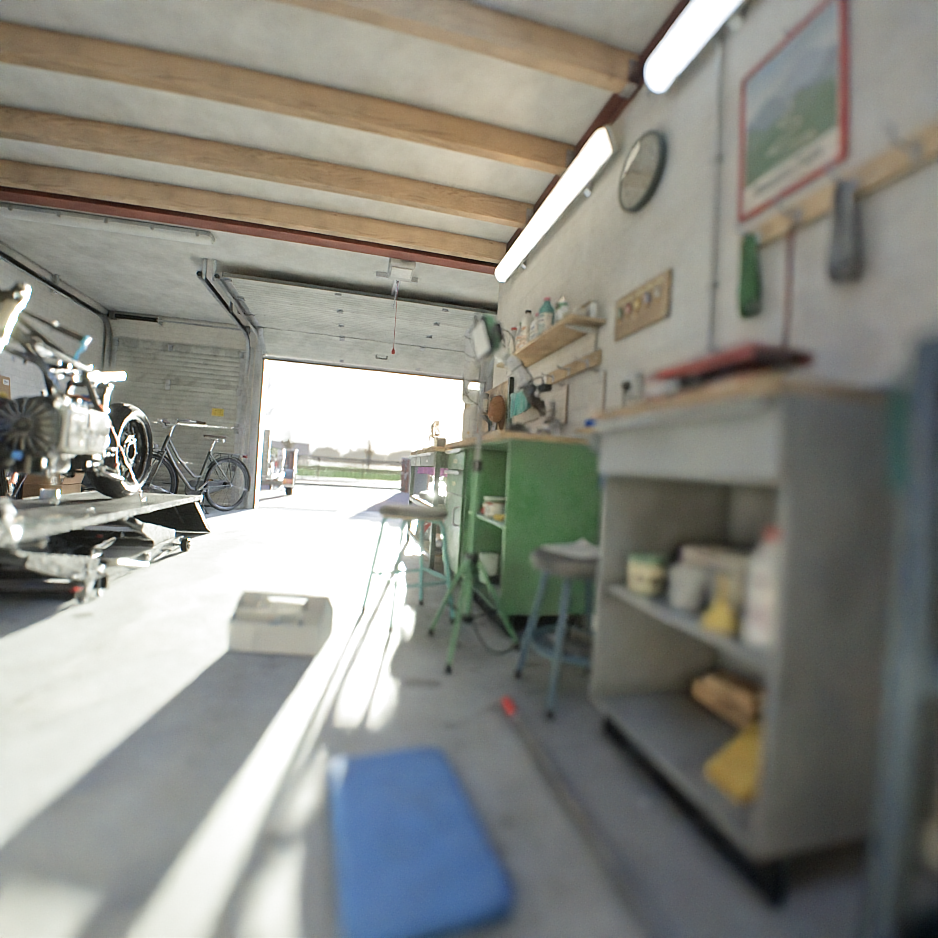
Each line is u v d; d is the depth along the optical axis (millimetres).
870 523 762
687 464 916
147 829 818
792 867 818
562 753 1154
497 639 1945
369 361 6661
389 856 769
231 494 6319
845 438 748
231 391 6311
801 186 1172
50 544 2785
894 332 946
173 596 2222
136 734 1102
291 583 2624
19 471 2010
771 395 736
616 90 1964
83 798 876
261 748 1091
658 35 1829
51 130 2443
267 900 701
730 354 893
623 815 942
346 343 6300
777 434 720
